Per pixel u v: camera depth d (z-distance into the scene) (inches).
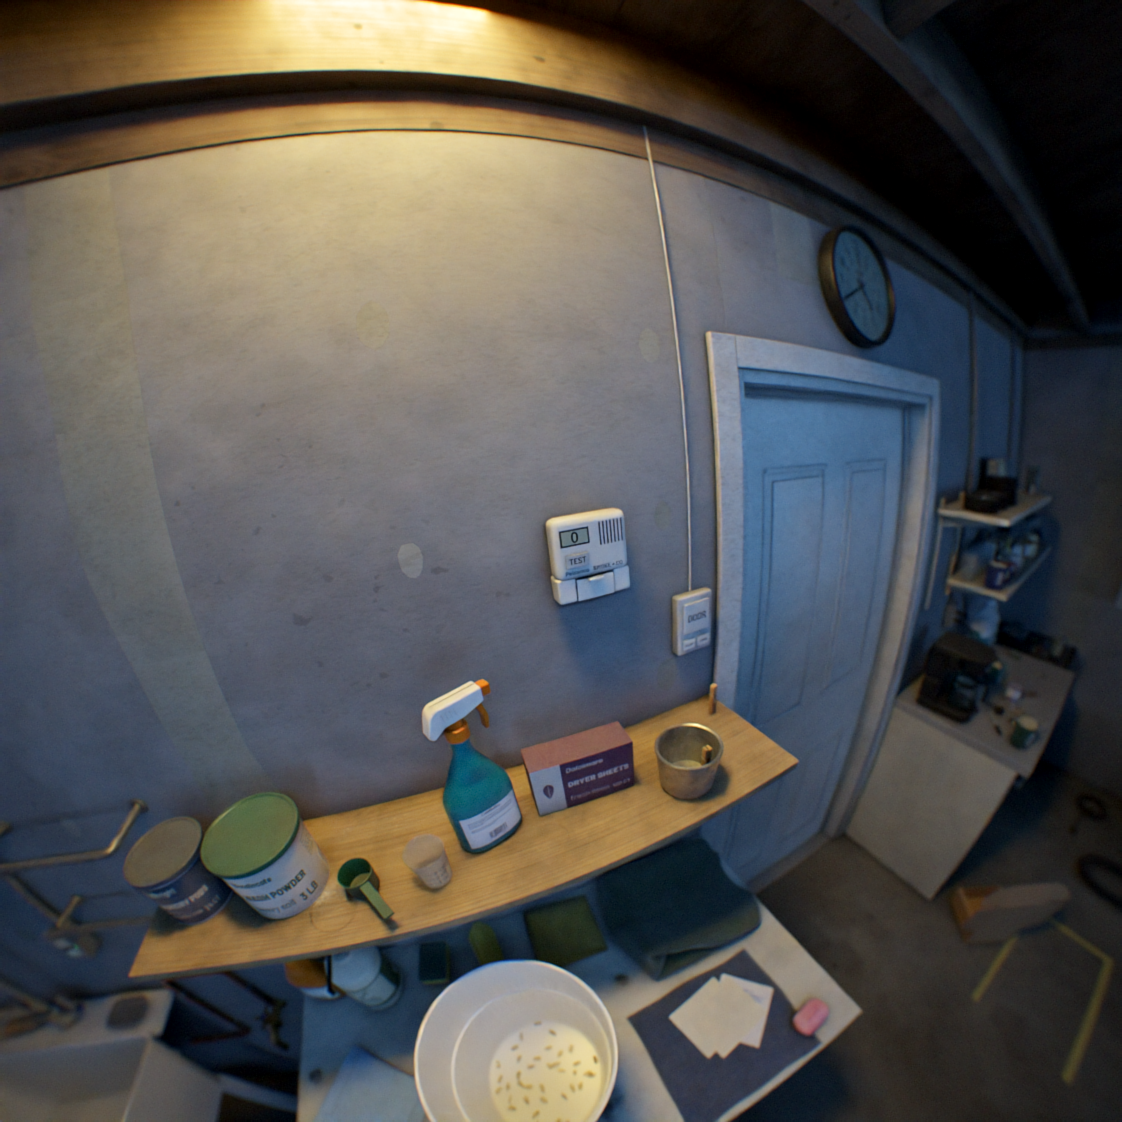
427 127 14.09
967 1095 19.30
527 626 24.89
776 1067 15.96
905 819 50.95
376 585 20.74
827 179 22.54
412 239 16.27
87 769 15.18
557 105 15.77
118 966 17.58
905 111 16.87
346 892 17.35
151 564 15.35
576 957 27.10
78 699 14.46
